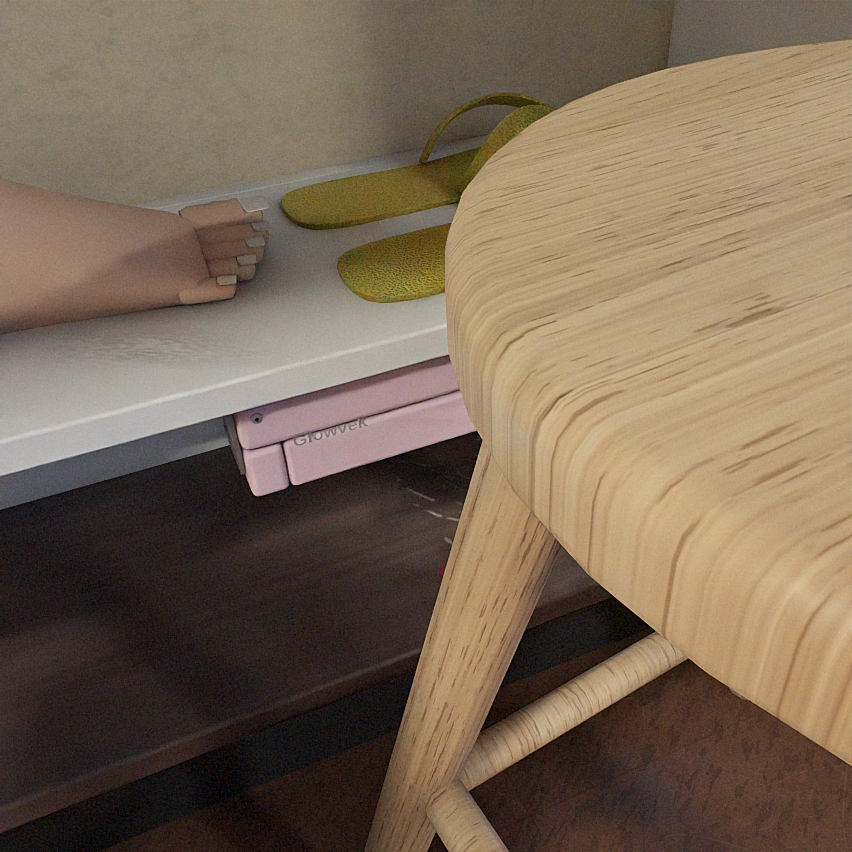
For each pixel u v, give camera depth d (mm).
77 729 472
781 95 246
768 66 267
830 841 518
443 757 336
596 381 133
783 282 159
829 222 180
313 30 547
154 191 563
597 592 540
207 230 469
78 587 558
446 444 658
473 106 569
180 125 547
